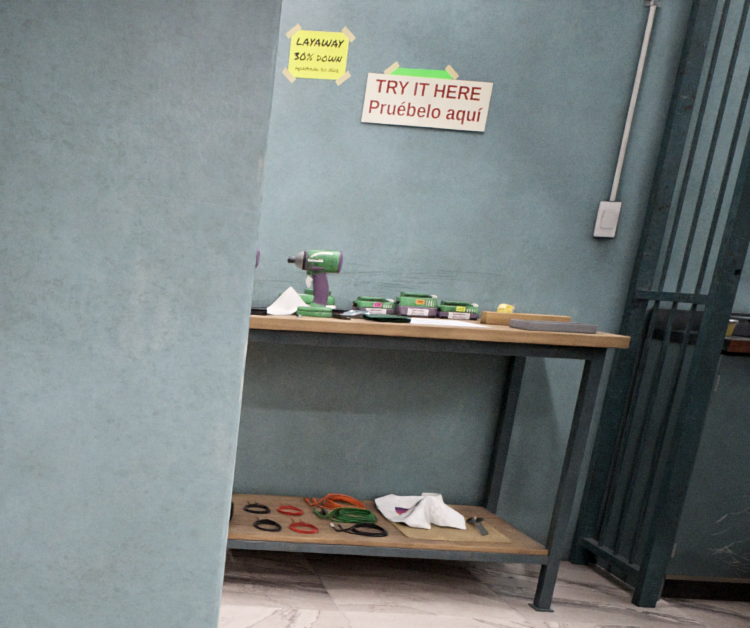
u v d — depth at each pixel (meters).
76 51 0.787
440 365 3.306
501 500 3.458
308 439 3.391
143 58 0.788
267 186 3.125
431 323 2.795
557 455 3.404
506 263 3.197
